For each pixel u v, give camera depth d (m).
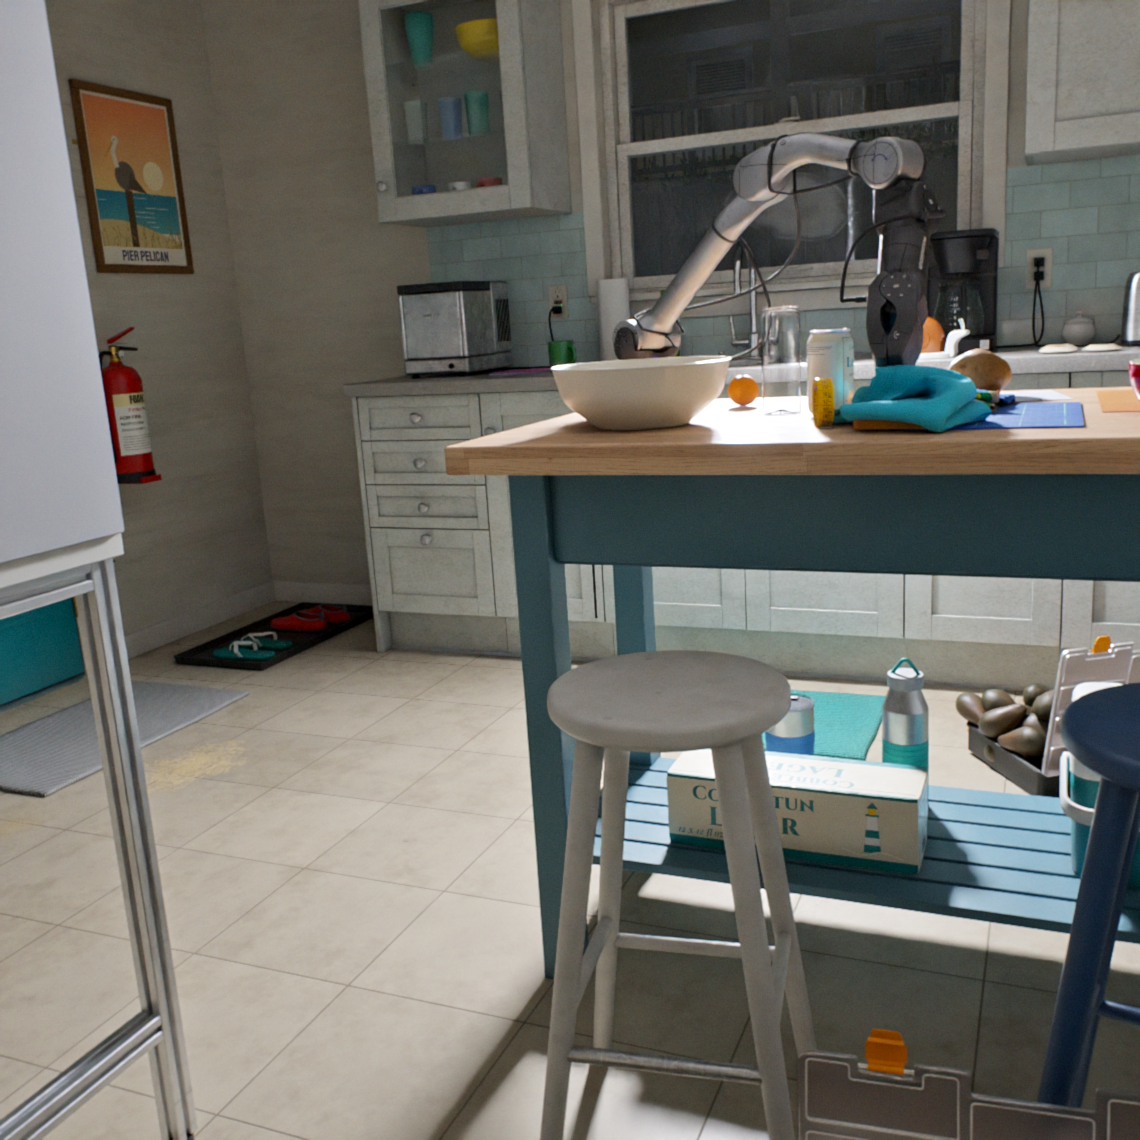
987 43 3.216
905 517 1.505
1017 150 3.259
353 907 2.156
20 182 1.223
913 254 1.495
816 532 1.557
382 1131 1.552
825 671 3.295
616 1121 1.542
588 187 3.764
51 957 2.048
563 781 1.786
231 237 4.378
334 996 1.872
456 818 2.515
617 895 1.559
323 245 4.226
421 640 3.828
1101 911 1.122
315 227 4.222
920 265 1.493
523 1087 1.622
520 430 1.702
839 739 2.801
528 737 1.792
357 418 3.653
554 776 1.789
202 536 4.286
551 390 3.371
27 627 3.570
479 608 3.633
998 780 2.538
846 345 1.583
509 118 3.487
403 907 2.144
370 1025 1.788
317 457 4.452
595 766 1.300
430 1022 1.786
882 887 1.683
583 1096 1.596
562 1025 1.341
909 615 3.098
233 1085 1.667
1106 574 1.424
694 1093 1.588
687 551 1.637
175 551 4.156
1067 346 2.865
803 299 3.574
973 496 1.466
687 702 1.295
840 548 1.549
